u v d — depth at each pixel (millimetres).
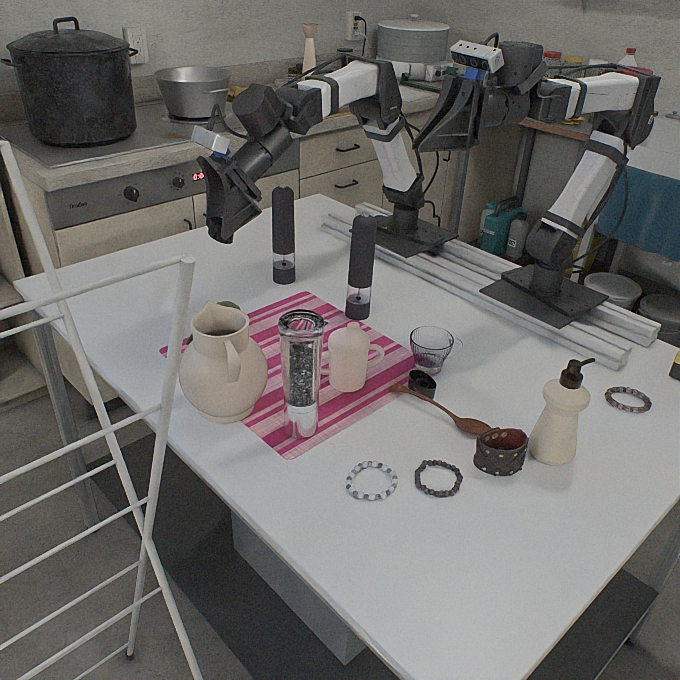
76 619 1612
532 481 954
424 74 2931
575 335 1238
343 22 2941
